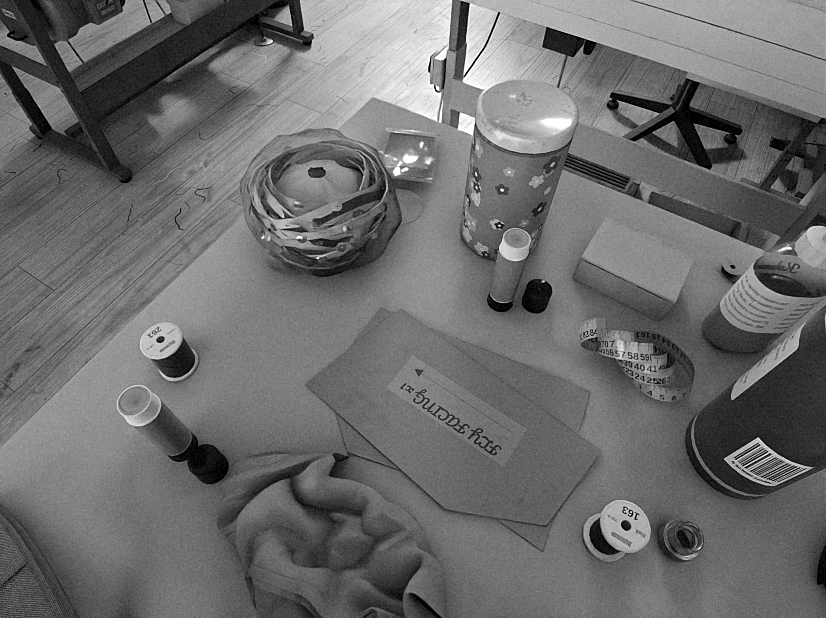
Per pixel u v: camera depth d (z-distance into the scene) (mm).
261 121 1979
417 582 334
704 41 899
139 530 389
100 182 1780
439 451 426
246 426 438
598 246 511
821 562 379
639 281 488
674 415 450
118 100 1661
